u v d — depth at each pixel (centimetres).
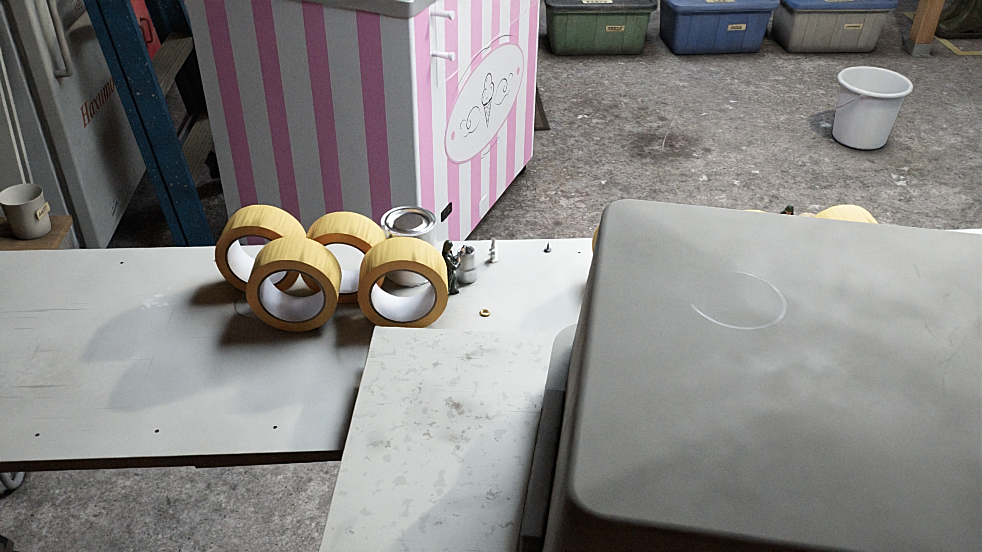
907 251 72.1
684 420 56.0
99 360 104.4
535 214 328.2
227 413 97.6
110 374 102.4
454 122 265.4
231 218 112.6
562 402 79.1
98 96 288.7
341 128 251.0
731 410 56.8
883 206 336.7
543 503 69.7
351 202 265.3
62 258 121.4
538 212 329.3
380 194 259.0
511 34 293.3
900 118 400.2
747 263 70.3
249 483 221.7
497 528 78.9
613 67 443.4
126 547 205.6
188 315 111.6
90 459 92.0
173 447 93.4
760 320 64.4
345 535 78.0
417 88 236.0
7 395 99.4
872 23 453.8
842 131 374.3
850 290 67.6
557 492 60.8
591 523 49.9
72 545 205.8
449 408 91.1
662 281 68.2
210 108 266.7
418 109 239.8
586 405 56.9
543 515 68.8
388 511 80.2
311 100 249.7
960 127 393.6
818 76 438.1
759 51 464.0
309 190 269.4
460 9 249.8
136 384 101.1
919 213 332.9
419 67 234.0
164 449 93.1
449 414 90.4
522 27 301.8
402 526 78.9
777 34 475.1
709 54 459.5
